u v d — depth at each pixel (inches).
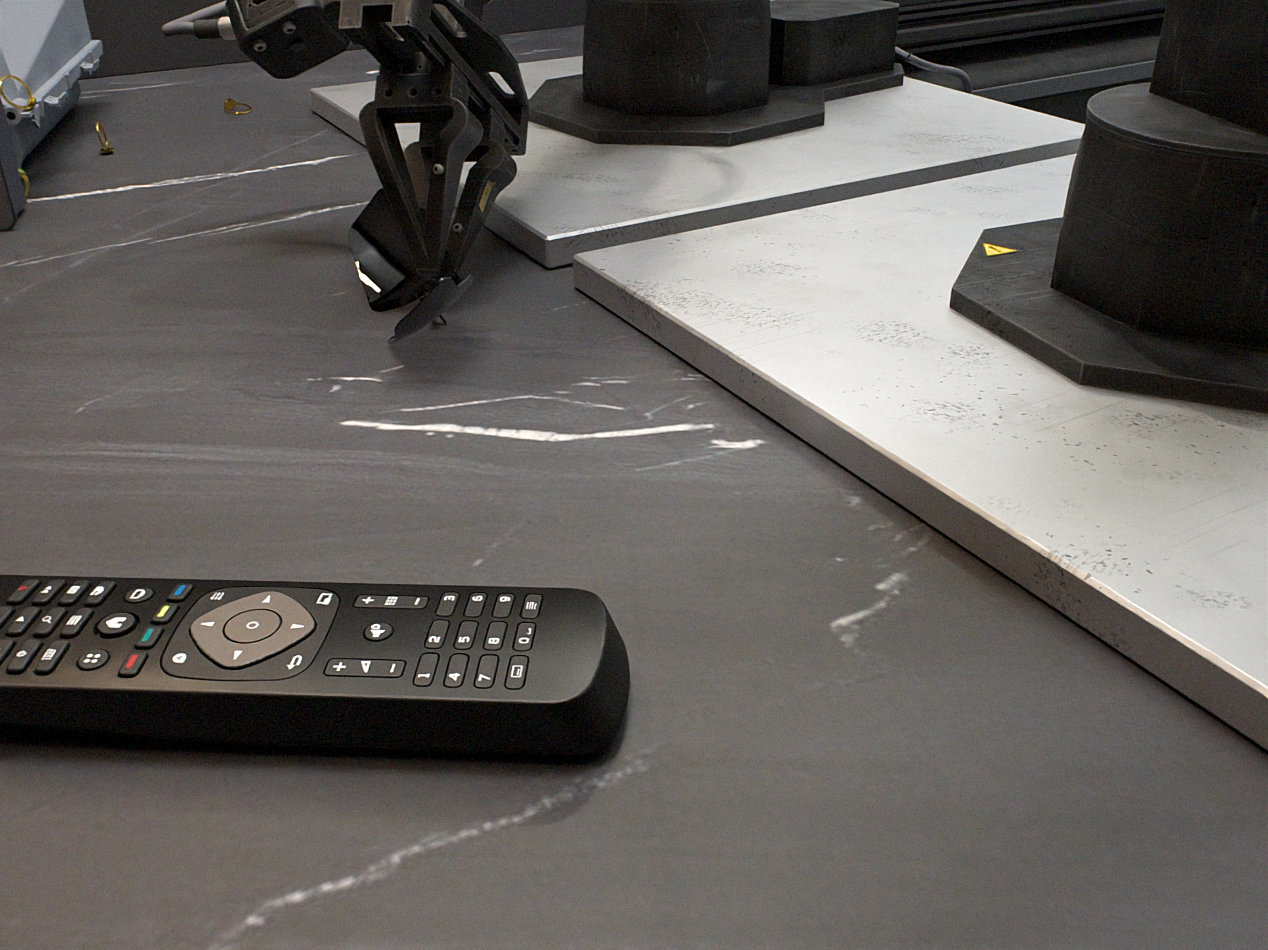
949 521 15.45
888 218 24.87
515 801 11.67
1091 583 13.60
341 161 31.65
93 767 12.13
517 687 11.84
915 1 61.01
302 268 24.65
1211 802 11.57
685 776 11.94
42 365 20.61
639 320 21.45
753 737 12.41
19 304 23.06
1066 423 16.89
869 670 13.33
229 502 16.60
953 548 15.43
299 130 34.55
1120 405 17.35
